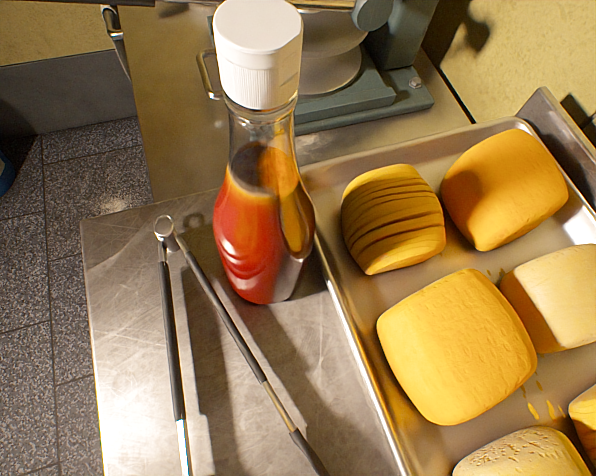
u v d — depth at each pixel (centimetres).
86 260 32.9
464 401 24.1
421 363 25.6
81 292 115.9
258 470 27.0
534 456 23.4
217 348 30.5
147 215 35.2
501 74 52.6
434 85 61.0
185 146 52.3
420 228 30.5
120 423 27.6
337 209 36.5
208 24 58.5
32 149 137.1
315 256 34.6
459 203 34.3
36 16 105.0
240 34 11.6
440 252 35.3
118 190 132.3
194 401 28.6
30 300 113.7
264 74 12.1
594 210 36.7
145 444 27.2
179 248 33.8
